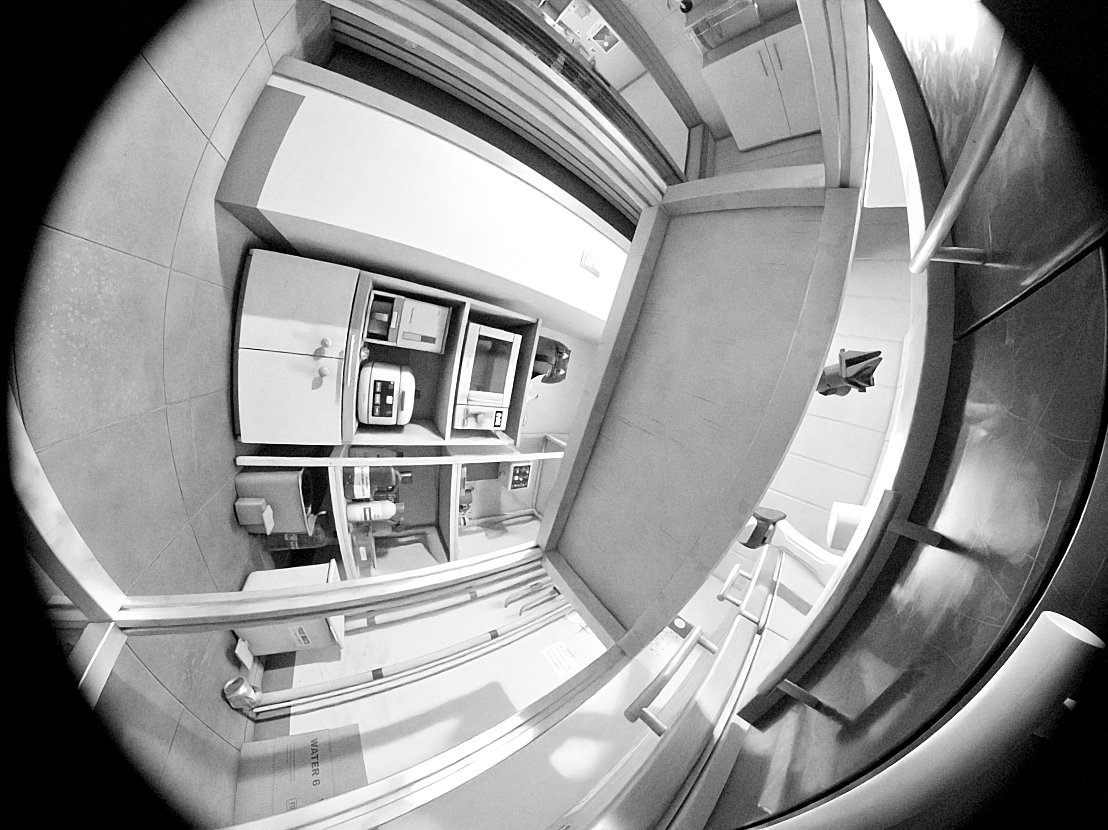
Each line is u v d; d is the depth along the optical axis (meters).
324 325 0.556
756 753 0.098
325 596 0.224
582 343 1.811
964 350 0.072
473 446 1.306
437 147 0.477
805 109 0.734
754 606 0.403
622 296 0.368
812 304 0.181
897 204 0.314
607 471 0.422
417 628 0.737
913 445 0.109
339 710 0.338
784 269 0.225
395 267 0.714
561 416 1.850
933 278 0.091
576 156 0.802
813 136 0.876
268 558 0.544
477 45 0.101
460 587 0.372
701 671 0.324
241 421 0.427
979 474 0.050
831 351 1.030
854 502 0.897
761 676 0.177
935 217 0.052
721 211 0.277
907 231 0.636
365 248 0.548
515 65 0.128
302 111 0.225
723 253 0.281
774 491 1.236
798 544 0.413
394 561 1.033
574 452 0.432
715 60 0.697
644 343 0.379
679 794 0.109
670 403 0.341
